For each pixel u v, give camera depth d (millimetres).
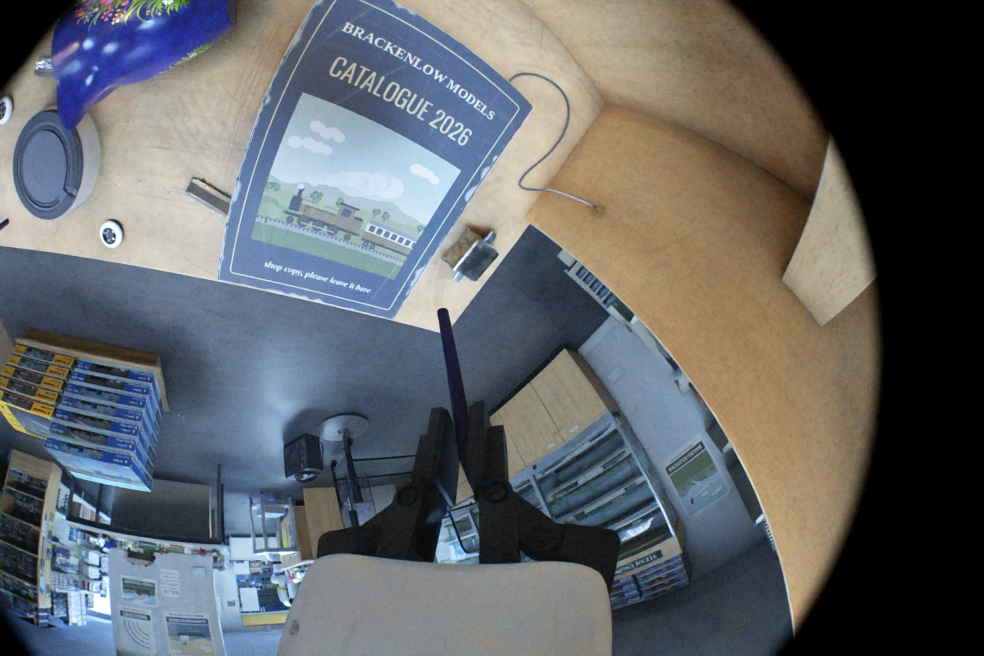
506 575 56
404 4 115
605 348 2127
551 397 2140
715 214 122
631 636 847
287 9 98
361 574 70
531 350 2108
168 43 57
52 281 579
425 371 1899
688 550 1059
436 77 158
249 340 1282
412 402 2165
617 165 206
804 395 54
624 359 1956
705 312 139
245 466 2298
